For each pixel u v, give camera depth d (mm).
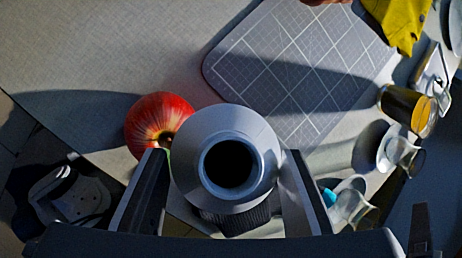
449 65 466
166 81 303
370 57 371
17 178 815
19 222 712
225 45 303
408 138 463
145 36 275
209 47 302
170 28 280
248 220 399
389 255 51
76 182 744
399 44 372
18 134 908
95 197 509
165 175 118
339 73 365
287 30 316
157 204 102
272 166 119
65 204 695
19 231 710
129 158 327
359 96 394
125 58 278
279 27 311
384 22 330
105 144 310
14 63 233
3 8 199
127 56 278
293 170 104
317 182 444
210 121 116
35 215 732
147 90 301
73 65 261
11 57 228
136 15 262
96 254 54
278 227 460
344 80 372
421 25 356
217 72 313
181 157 117
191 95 319
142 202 87
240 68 319
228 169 219
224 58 309
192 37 291
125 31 266
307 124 383
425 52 408
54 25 235
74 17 240
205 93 323
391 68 399
